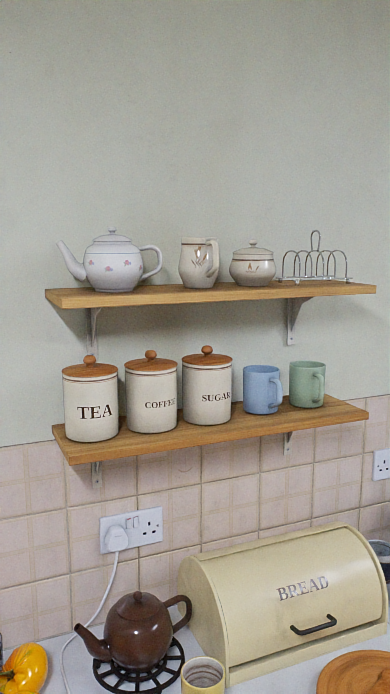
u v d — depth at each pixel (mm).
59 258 1144
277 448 1426
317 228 1367
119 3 1103
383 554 1516
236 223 1282
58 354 1177
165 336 1263
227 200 1264
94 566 1286
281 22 1240
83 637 1108
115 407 1104
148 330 1245
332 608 1224
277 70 1256
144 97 1153
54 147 1103
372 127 1378
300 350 1410
